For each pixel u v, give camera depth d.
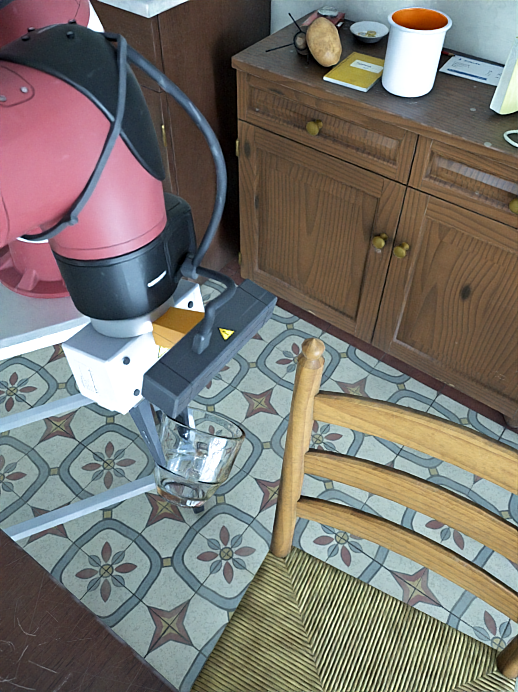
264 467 1.595
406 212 1.394
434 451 0.702
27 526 1.270
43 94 0.317
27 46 0.327
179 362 0.403
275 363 1.829
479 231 1.308
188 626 1.334
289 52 1.423
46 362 1.823
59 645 0.609
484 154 1.175
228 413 1.707
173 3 1.356
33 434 1.656
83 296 0.416
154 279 0.418
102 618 1.343
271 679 0.876
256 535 1.472
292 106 1.414
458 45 1.431
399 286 1.549
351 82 1.312
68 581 1.396
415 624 0.927
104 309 0.419
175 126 1.572
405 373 1.809
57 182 0.327
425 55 1.211
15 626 0.620
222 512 1.510
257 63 1.384
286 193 1.594
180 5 1.396
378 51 1.431
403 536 0.829
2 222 0.308
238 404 1.728
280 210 1.648
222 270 2.103
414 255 1.459
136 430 1.667
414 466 1.601
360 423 0.724
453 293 1.457
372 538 0.874
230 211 1.984
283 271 1.801
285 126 1.457
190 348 0.412
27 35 0.339
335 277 1.678
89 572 1.410
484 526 0.735
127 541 1.459
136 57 0.353
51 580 0.651
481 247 1.336
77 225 0.370
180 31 1.433
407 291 1.550
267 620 0.928
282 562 0.987
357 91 1.300
